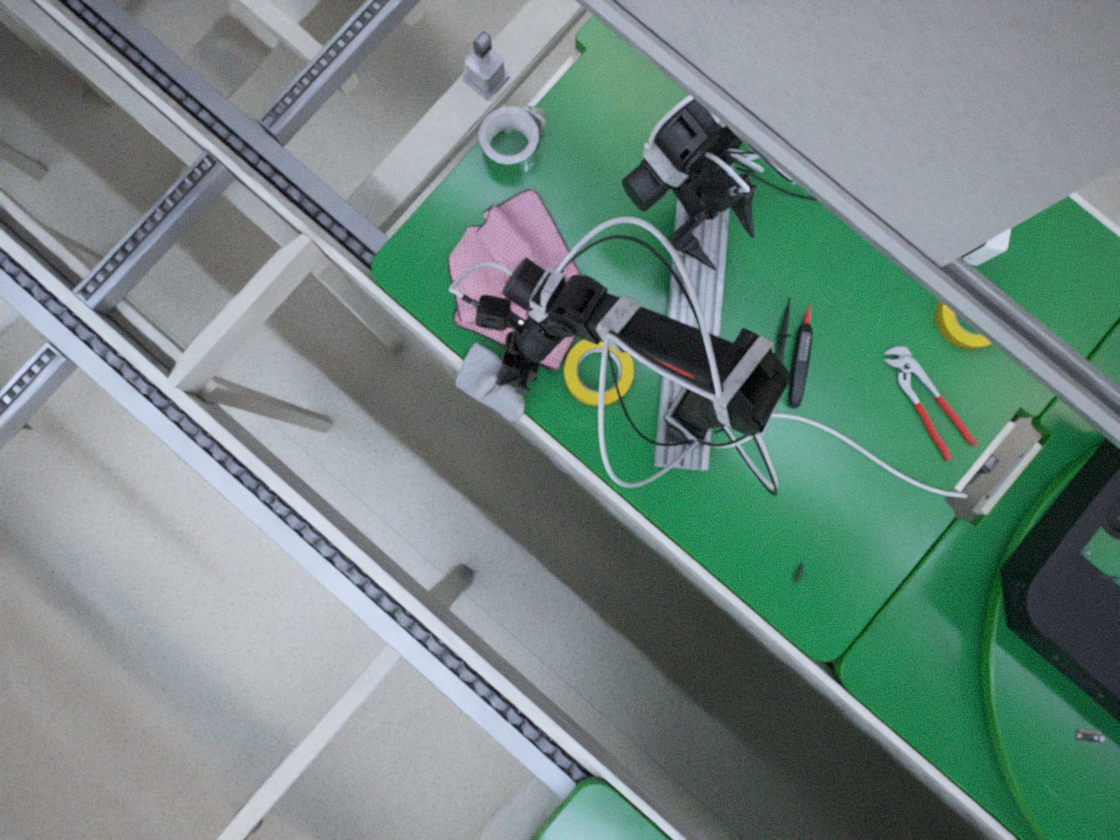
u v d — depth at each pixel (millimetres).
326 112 2132
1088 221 1287
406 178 1430
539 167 1293
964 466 1251
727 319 1271
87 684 2000
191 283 2091
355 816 1973
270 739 1989
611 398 1236
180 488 2043
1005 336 557
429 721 1993
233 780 1980
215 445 1288
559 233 1280
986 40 382
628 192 1116
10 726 1990
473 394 1211
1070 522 1127
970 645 1227
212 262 2096
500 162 1242
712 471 1250
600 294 887
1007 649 1186
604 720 1994
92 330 1312
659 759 1986
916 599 1233
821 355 1267
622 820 1203
